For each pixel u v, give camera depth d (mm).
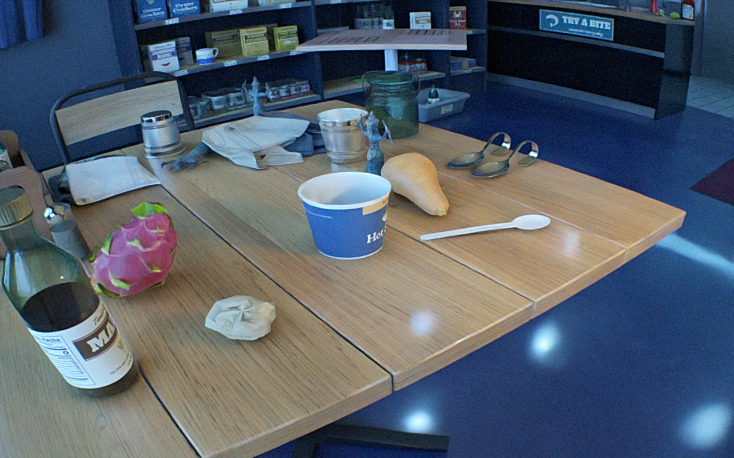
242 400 384
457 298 490
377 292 505
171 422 362
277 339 449
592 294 1565
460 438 1109
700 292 1525
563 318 1472
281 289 516
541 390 1225
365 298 497
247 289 518
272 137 855
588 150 2698
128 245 471
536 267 530
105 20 2392
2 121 2337
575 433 1087
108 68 2566
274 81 3230
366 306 486
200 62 2580
